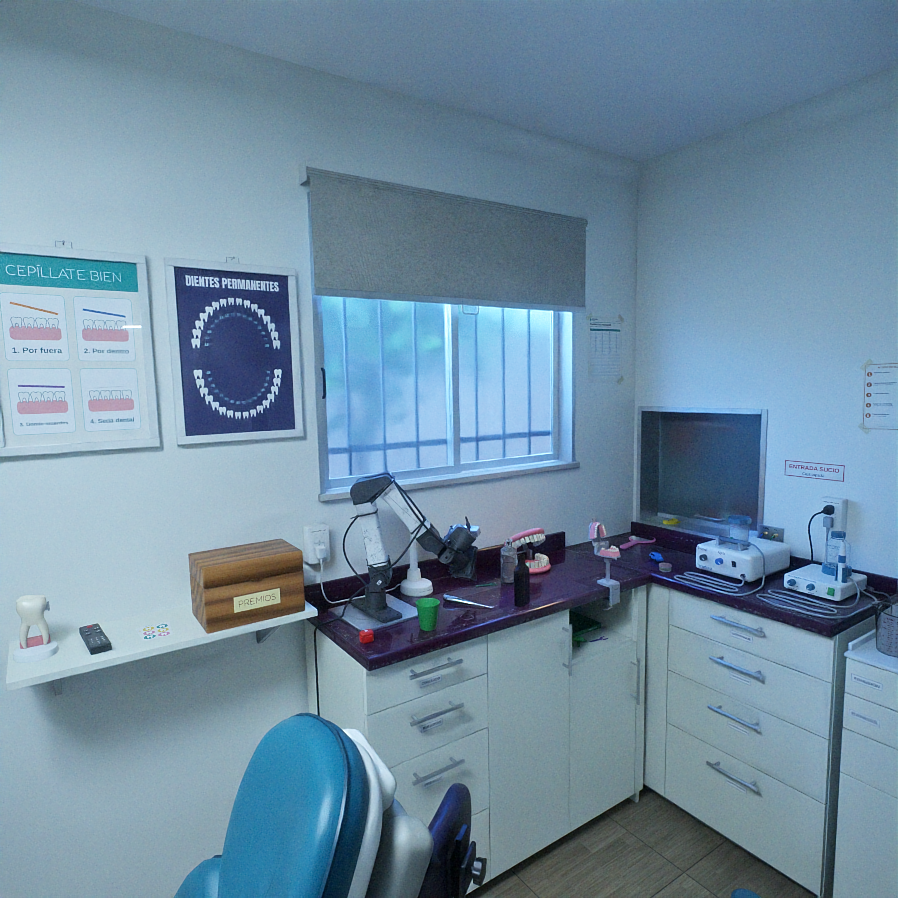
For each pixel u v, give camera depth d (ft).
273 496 6.033
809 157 6.742
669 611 7.034
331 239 5.991
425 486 6.954
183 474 5.544
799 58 5.659
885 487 6.393
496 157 7.206
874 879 5.297
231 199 5.578
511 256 7.267
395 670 5.293
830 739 5.703
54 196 4.830
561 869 6.512
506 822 6.203
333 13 4.823
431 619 5.574
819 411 6.870
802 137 6.785
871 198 6.286
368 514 5.831
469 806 4.236
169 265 5.276
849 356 6.573
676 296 8.259
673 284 8.282
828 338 6.732
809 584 6.228
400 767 5.408
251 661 6.048
